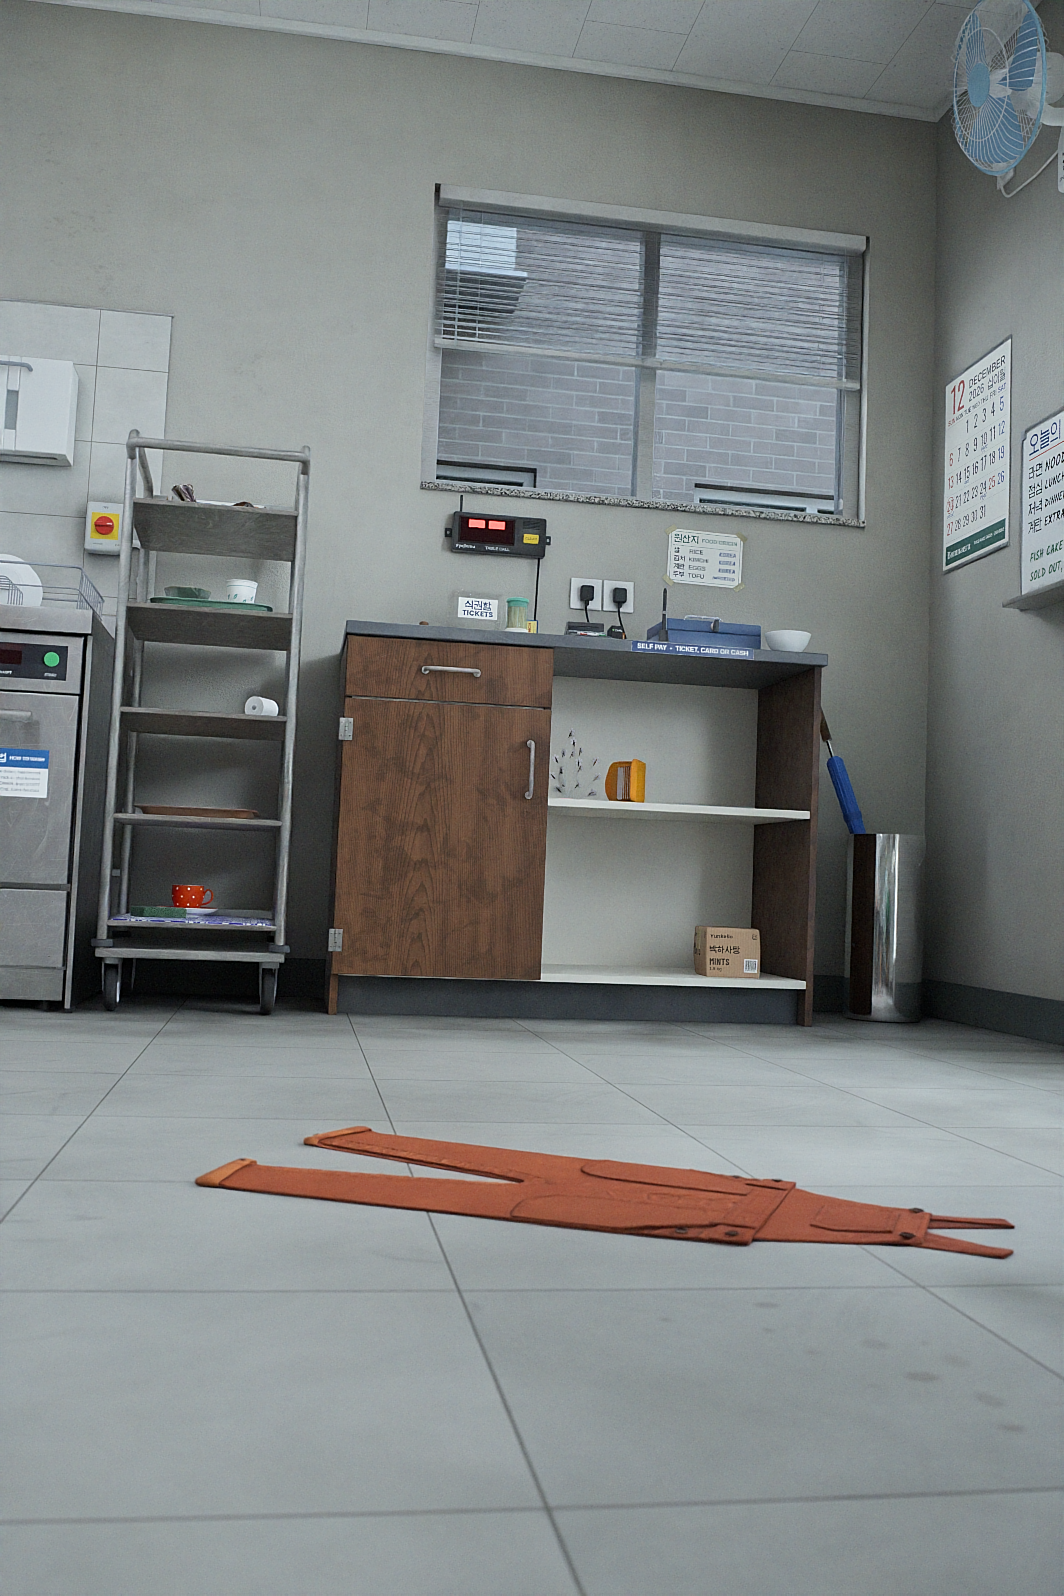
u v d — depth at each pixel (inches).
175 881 148.53
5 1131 67.76
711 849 157.54
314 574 152.84
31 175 150.29
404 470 155.15
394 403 155.40
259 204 154.21
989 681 149.08
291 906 150.37
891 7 148.52
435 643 135.20
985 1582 26.60
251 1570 25.98
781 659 140.40
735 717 158.91
